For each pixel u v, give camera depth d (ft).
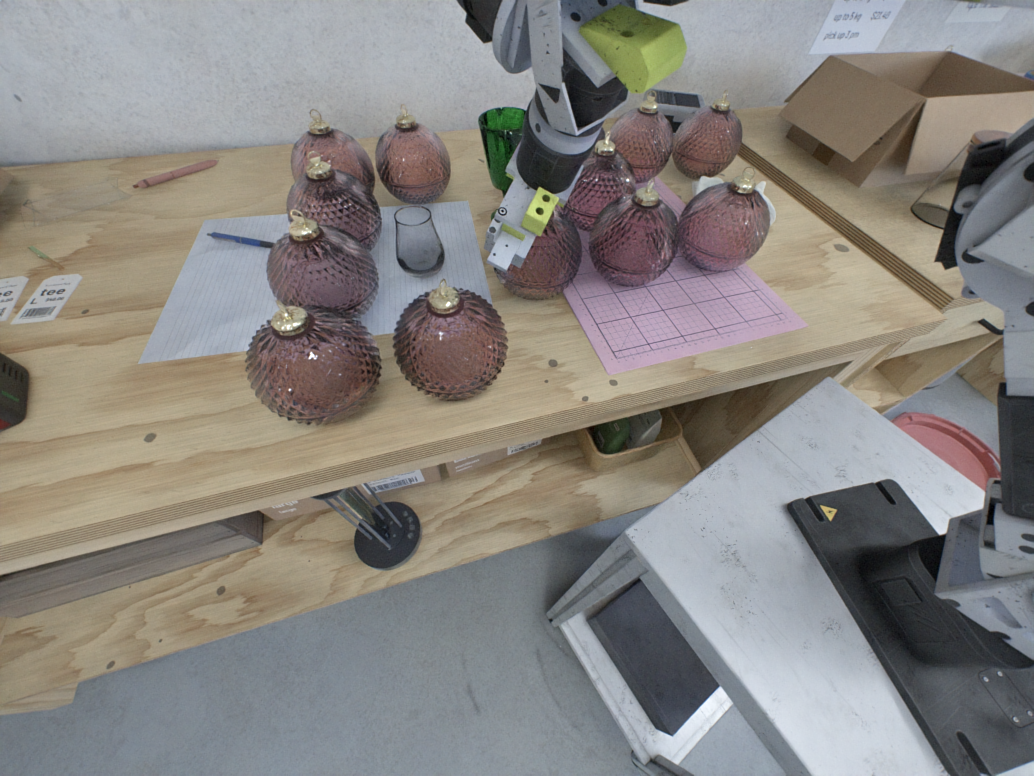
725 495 1.327
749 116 3.135
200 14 2.024
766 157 2.709
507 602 3.624
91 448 1.261
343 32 2.231
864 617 1.098
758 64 3.044
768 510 1.302
